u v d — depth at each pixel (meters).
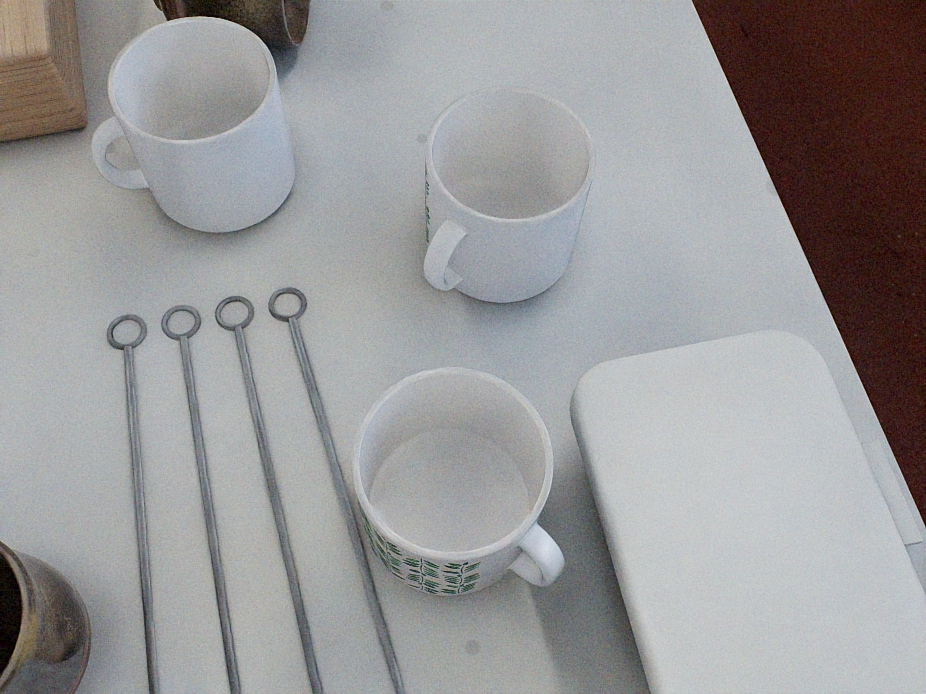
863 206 1.662
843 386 0.514
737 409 0.426
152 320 0.518
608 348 0.520
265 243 0.542
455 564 0.386
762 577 0.393
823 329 0.529
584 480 0.486
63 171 0.560
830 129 1.736
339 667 0.441
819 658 0.379
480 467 0.480
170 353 0.509
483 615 0.454
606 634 0.452
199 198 0.507
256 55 0.508
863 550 0.399
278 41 0.570
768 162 1.698
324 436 0.489
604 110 0.594
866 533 0.403
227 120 0.571
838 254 1.616
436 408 0.453
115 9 0.617
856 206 1.662
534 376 0.511
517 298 0.522
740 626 0.384
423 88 0.597
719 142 0.585
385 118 0.585
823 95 1.772
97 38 0.606
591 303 0.532
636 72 0.608
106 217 0.546
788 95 1.769
